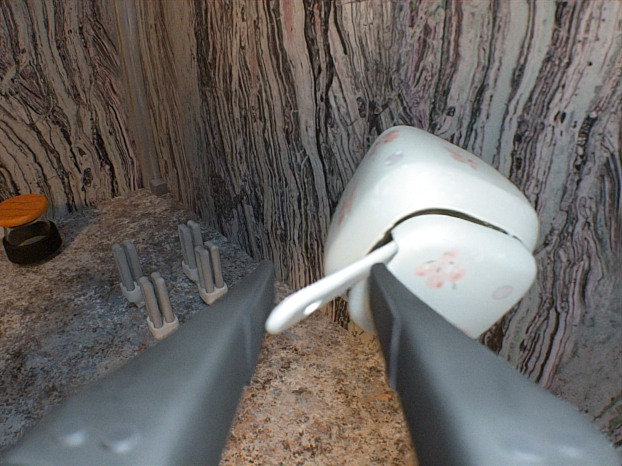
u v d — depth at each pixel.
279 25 0.419
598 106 0.232
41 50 0.624
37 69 0.632
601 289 0.269
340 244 0.178
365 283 0.161
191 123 0.654
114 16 0.672
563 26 0.229
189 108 0.640
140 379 0.057
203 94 0.591
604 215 0.252
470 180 0.156
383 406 0.440
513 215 0.159
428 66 0.312
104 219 0.757
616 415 0.288
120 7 0.656
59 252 0.666
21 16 0.581
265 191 0.560
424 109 0.329
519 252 0.149
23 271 0.620
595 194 0.252
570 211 0.269
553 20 0.232
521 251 0.150
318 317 0.555
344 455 0.392
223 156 0.613
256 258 0.654
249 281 0.110
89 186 0.782
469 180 0.156
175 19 0.574
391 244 0.149
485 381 0.058
